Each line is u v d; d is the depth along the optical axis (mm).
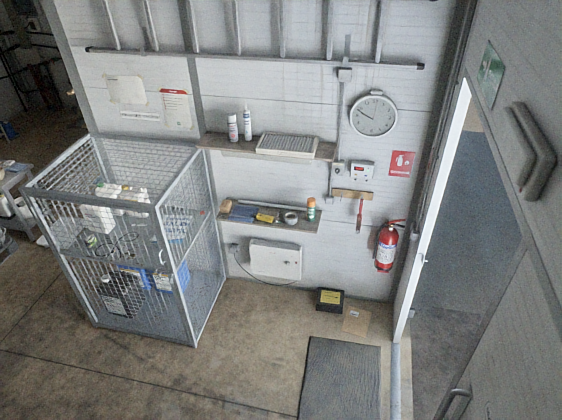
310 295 3728
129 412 2917
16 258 4201
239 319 3537
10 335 3459
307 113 2638
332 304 3520
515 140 1005
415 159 2668
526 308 1116
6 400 3011
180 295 2877
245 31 2394
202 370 3163
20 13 6098
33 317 3602
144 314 3530
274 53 2438
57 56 6577
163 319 3484
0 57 6474
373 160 2745
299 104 2611
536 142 949
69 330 3485
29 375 3164
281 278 3749
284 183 3043
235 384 3067
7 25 6429
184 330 3391
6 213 4397
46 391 3057
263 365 3185
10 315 3626
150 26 2446
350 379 3070
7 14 6306
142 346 3345
